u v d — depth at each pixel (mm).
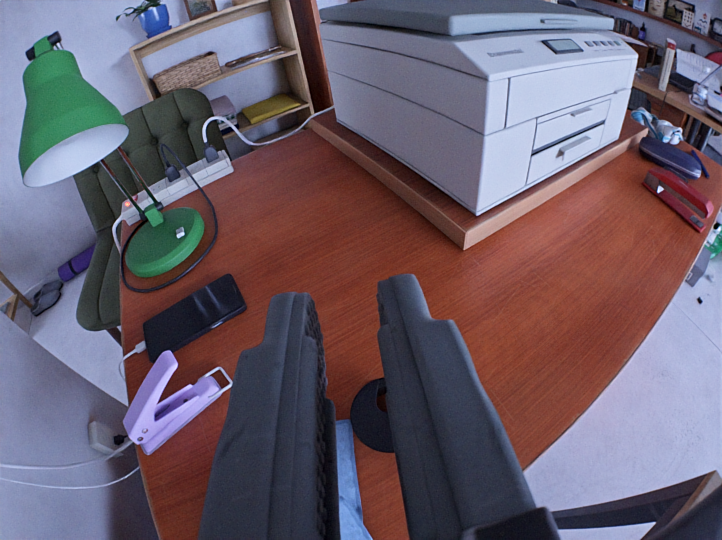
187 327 406
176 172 617
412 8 345
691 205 391
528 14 315
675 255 368
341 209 527
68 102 219
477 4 366
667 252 375
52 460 508
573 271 386
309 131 738
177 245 497
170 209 619
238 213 565
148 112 1101
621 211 443
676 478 640
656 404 826
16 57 907
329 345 374
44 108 207
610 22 381
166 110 1119
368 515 252
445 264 426
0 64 864
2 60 860
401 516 247
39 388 593
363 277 431
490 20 300
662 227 407
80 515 485
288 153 680
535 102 340
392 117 481
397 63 397
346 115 616
